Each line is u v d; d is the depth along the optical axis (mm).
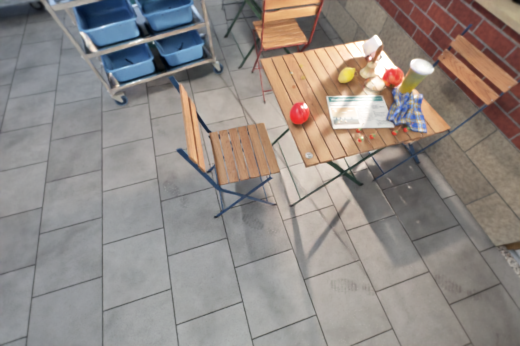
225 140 1327
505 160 1360
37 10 2655
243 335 1292
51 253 1467
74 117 1964
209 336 1287
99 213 1591
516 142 1290
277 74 1185
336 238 1547
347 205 1655
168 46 2131
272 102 2088
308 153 970
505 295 1412
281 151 1764
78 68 2236
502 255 1519
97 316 1318
